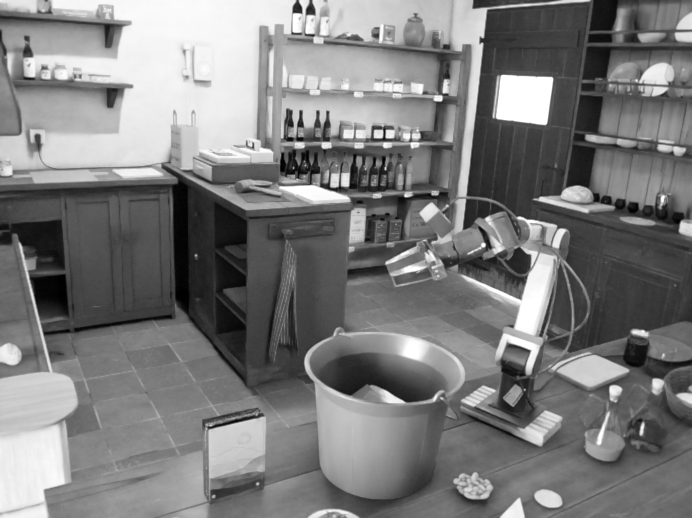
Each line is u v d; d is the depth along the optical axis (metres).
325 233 3.014
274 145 4.055
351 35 4.164
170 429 2.649
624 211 3.501
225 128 4.173
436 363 1.268
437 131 5.034
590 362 1.742
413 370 1.311
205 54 3.911
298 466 1.227
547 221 3.653
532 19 4.127
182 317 3.860
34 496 1.228
